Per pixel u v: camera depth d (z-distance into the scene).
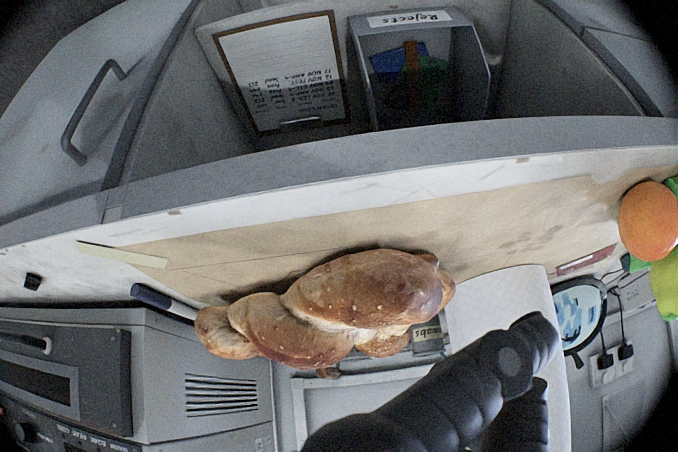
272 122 0.565
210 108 0.434
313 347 0.225
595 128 0.145
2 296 0.326
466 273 0.301
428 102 0.538
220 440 0.355
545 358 0.064
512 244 0.246
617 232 0.255
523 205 0.188
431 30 0.406
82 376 0.250
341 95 0.521
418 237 0.218
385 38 0.421
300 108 0.541
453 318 0.329
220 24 0.381
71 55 0.441
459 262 0.270
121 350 0.261
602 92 0.240
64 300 0.324
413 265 0.204
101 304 0.335
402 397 0.052
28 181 0.264
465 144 0.154
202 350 0.384
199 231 0.191
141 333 0.283
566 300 0.399
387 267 0.199
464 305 0.315
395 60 0.455
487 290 0.300
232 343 0.259
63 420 0.246
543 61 0.336
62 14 0.578
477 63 0.368
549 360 0.066
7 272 0.239
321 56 0.447
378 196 0.172
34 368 0.260
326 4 0.370
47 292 0.297
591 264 0.351
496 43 0.420
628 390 0.499
